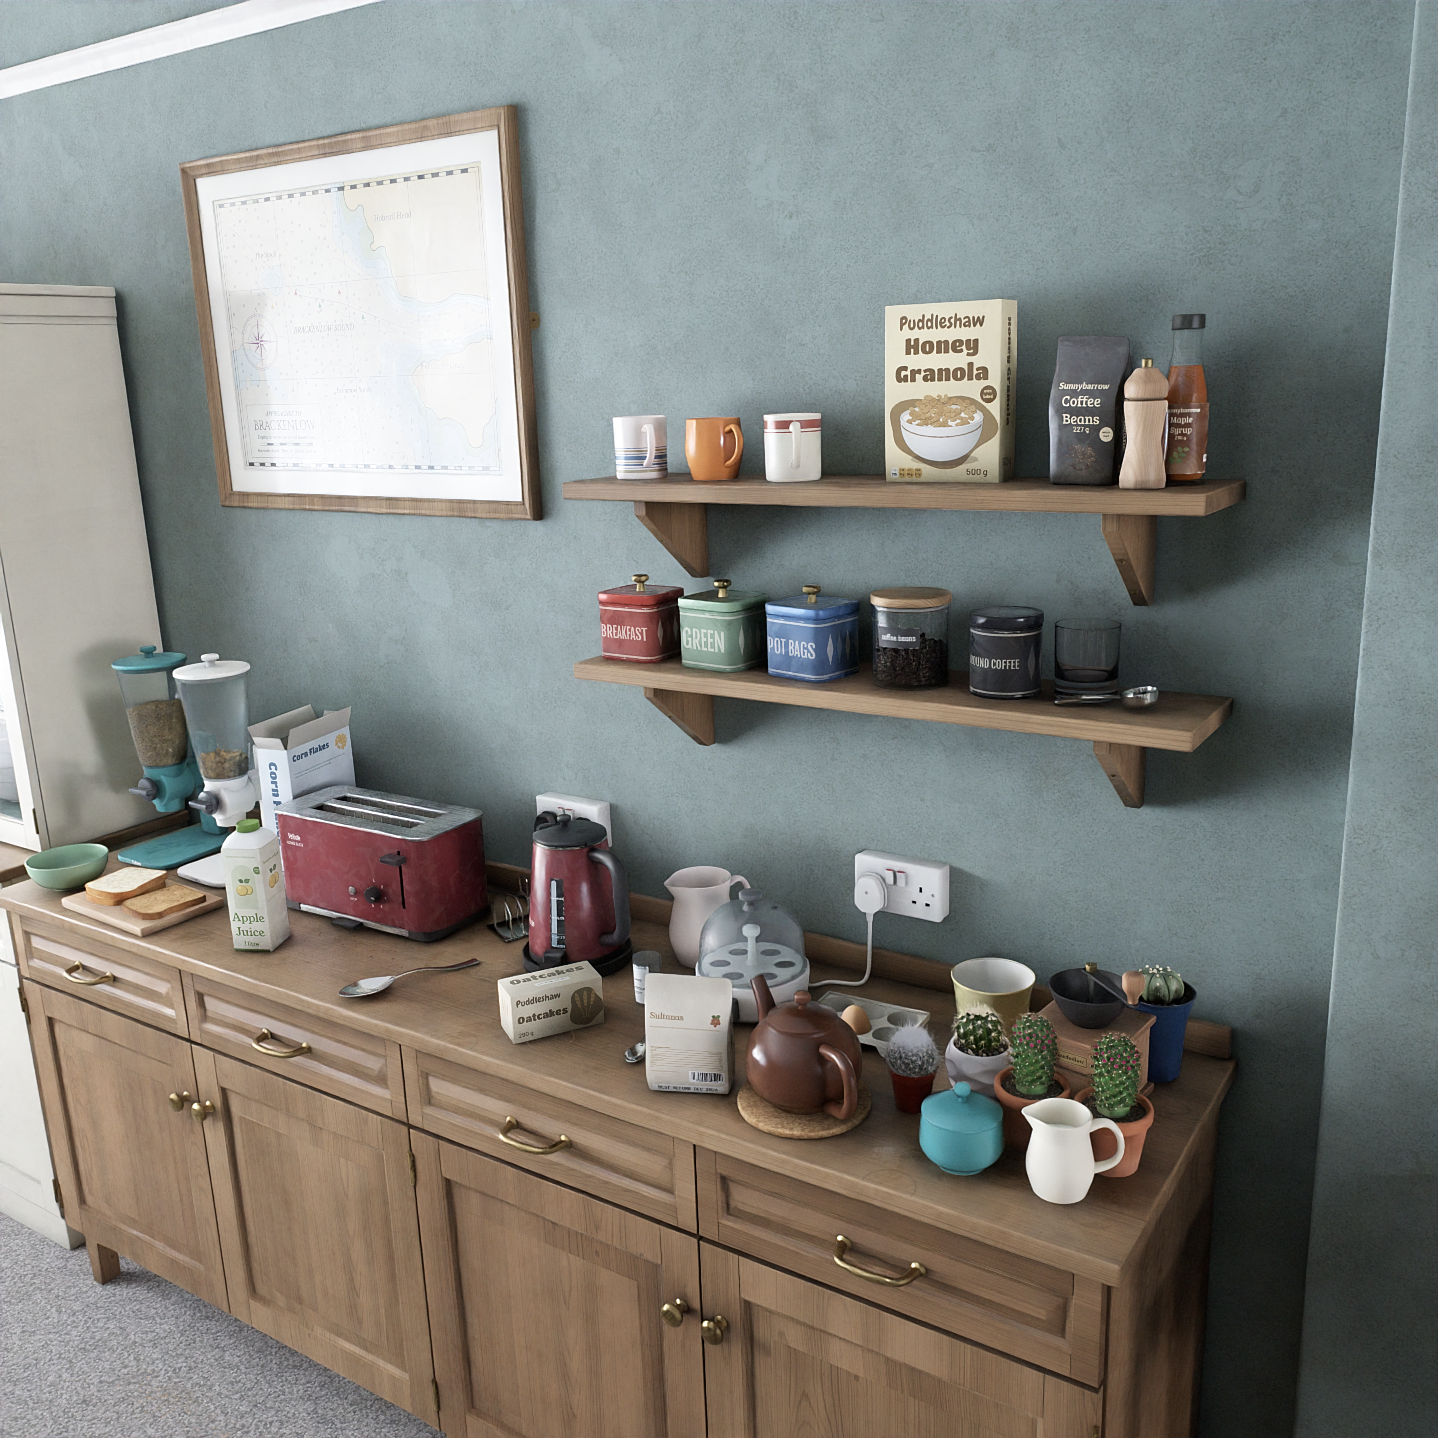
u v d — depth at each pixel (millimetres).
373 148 2329
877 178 1857
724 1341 1804
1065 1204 1530
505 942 2299
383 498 2510
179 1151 2493
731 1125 1715
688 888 2133
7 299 2626
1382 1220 1678
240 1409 2490
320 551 2667
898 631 1825
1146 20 1624
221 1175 2421
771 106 1919
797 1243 1699
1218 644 1746
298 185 2455
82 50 2680
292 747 2510
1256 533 1689
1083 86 1681
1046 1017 1613
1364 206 1543
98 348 2799
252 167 2503
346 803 2449
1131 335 1718
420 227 2320
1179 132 1633
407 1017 2039
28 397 2688
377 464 2510
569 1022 1975
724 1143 1693
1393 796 1558
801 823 2175
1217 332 1660
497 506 2358
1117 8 1639
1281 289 1610
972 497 1674
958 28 1750
